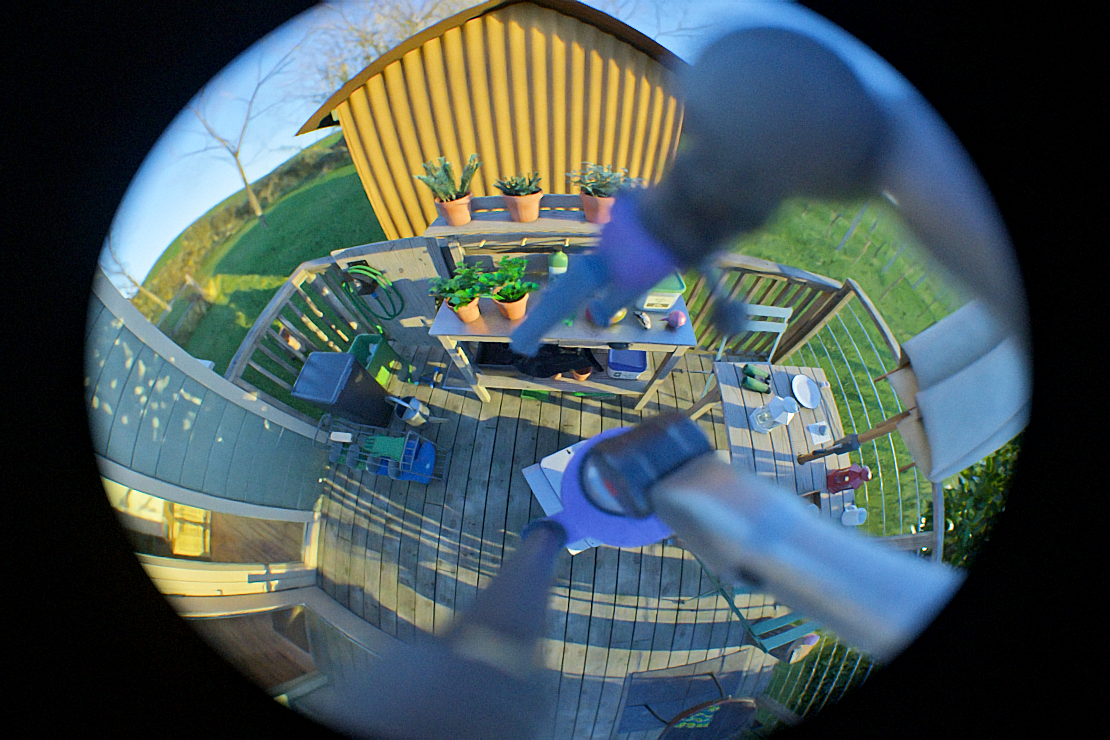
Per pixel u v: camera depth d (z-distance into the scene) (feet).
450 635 0.172
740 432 2.903
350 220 12.686
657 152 5.523
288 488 3.374
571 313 0.816
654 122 4.589
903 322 7.856
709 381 4.774
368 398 4.627
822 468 2.492
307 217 15.497
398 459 3.535
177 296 6.460
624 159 5.700
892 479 3.779
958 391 0.361
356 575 3.364
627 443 1.120
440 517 4.347
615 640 2.877
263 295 8.908
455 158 4.746
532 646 0.206
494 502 4.575
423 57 2.083
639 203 0.431
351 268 3.684
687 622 2.965
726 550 0.533
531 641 0.217
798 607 0.287
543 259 3.736
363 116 2.882
